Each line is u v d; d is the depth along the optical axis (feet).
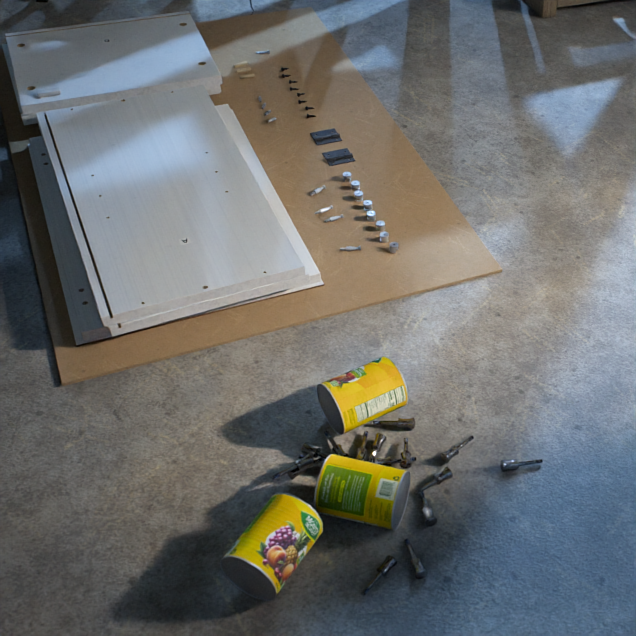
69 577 3.722
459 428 4.424
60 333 4.644
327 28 7.177
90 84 5.990
